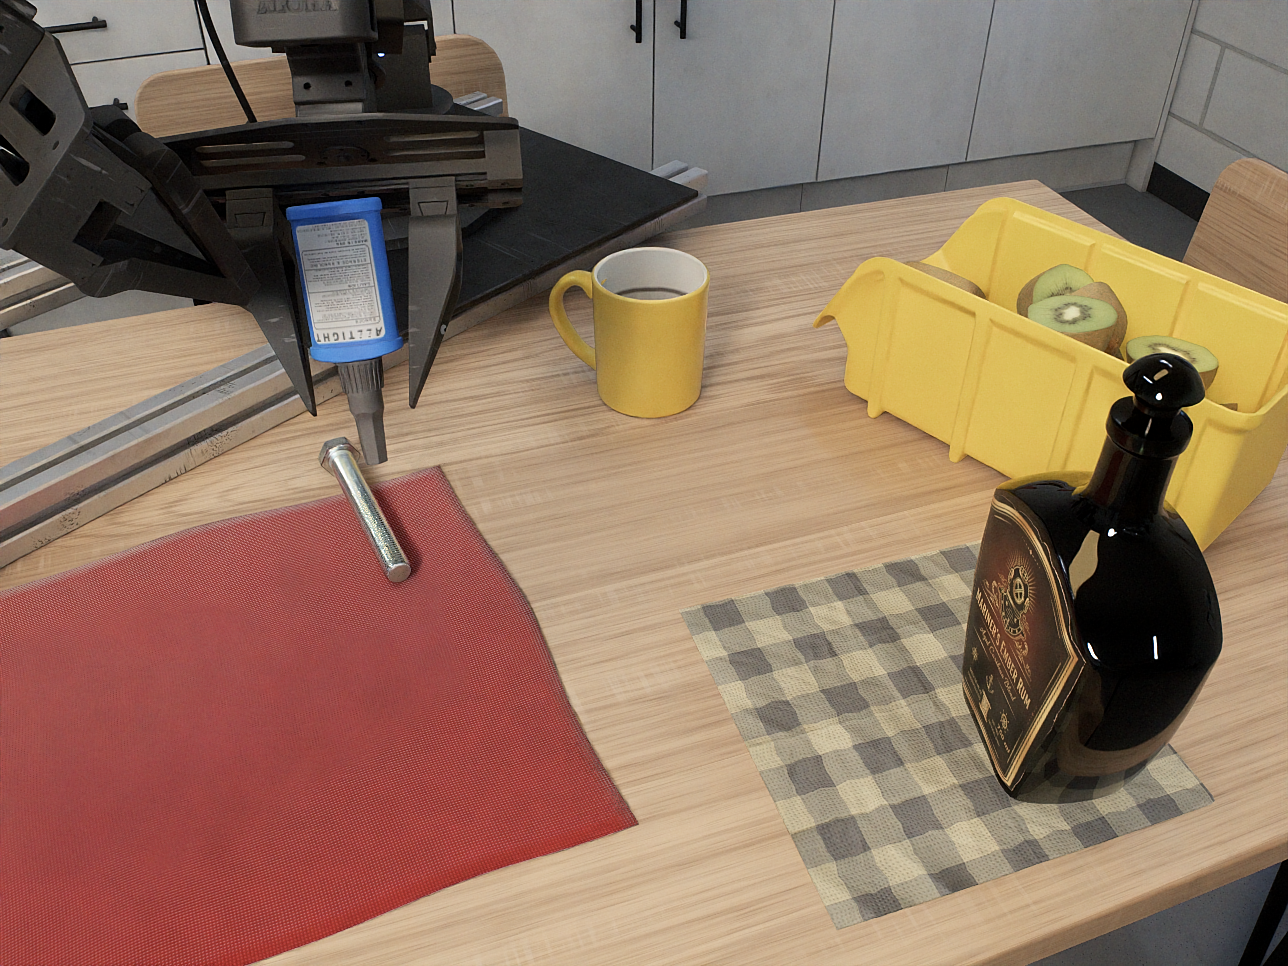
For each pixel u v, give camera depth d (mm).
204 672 593
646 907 492
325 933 477
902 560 671
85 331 874
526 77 2175
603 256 964
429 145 475
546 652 608
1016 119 2628
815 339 872
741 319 894
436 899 493
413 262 453
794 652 611
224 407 732
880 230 1025
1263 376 699
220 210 475
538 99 2210
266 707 576
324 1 370
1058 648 464
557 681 592
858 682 595
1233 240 979
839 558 673
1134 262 734
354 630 619
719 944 478
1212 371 691
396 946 475
